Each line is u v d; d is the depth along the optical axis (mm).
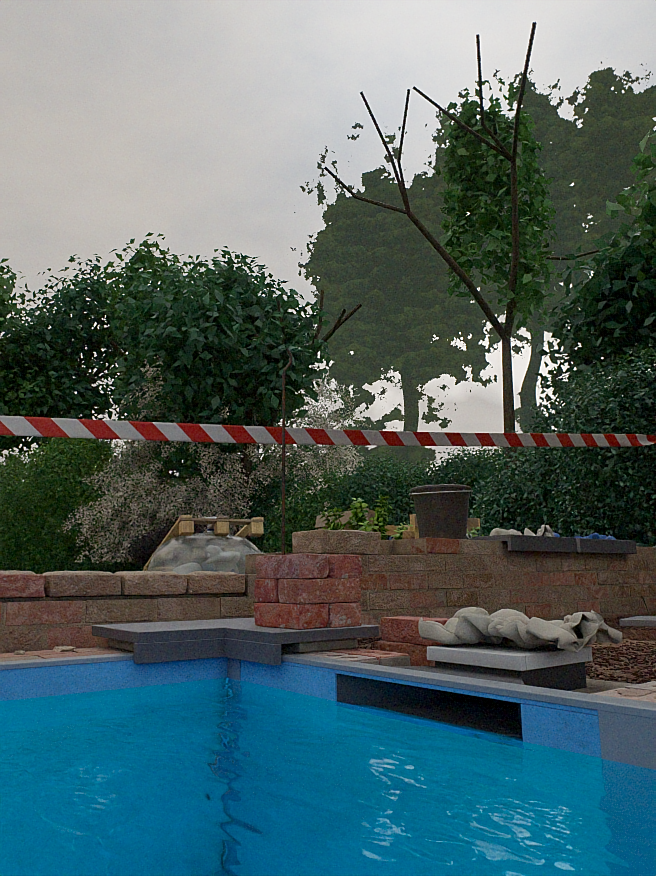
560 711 1054
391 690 1495
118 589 2149
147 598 2222
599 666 1795
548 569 3574
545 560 3571
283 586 1802
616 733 977
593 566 3847
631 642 2389
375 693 1495
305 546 2796
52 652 1784
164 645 1737
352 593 1846
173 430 2566
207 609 2329
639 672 1644
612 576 3950
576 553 3764
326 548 2725
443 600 3048
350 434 2906
